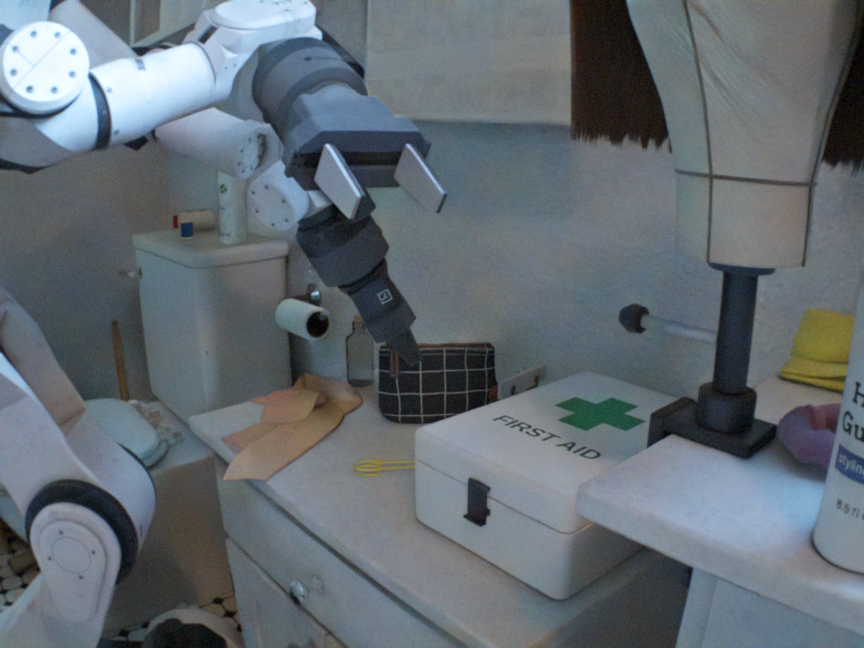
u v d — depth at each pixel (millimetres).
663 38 331
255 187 734
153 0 1463
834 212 589
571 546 530
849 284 590
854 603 250
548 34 704
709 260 360
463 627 519
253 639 956
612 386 755
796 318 641
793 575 274
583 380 774
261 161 824
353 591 675
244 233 1311
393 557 612
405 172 567
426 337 1094
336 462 795
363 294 804
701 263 716
